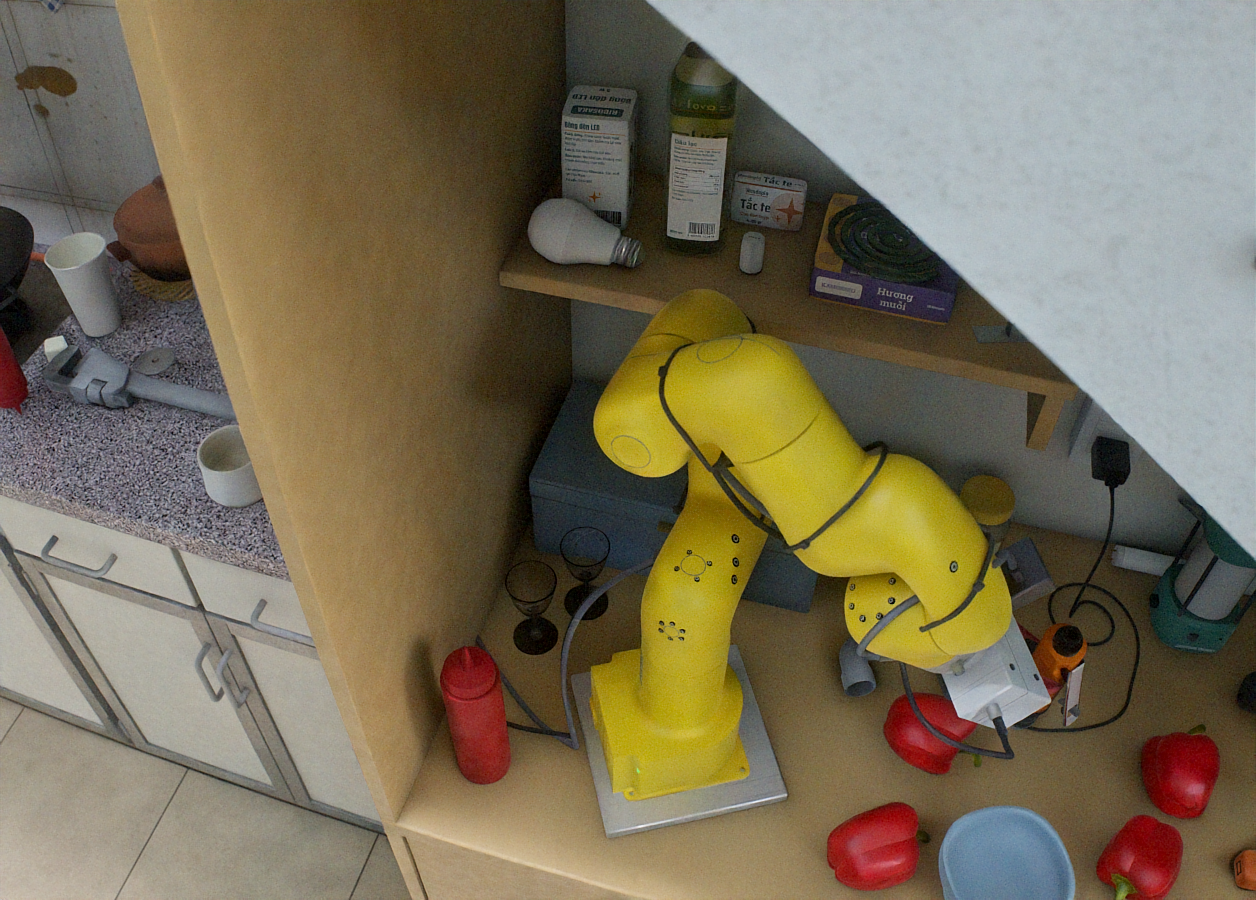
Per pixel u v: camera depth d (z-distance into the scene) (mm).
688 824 1036
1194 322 426
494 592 1211
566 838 1023
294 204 614
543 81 1000
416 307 826
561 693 1137
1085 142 388
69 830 1820
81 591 1497
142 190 1540
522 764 1077
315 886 1782
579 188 1011
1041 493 1277
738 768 1061
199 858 1803
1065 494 1267
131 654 1599
